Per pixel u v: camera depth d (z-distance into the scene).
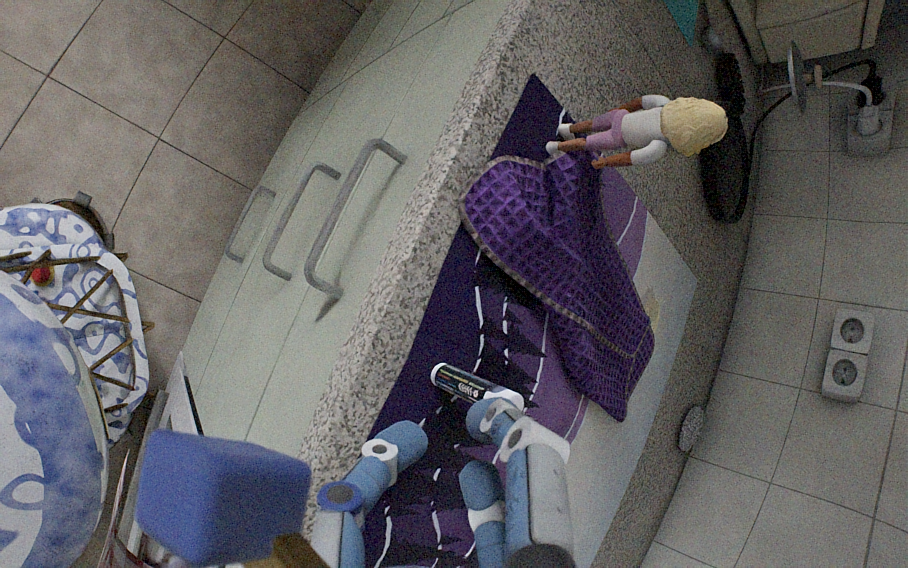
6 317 0.193
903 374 0.416
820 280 0.554
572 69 0.331
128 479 0.867
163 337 0.912
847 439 0.441
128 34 0.742
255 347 0.463
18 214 0.513
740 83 0.558
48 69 0.659
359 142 0.485
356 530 0.139
